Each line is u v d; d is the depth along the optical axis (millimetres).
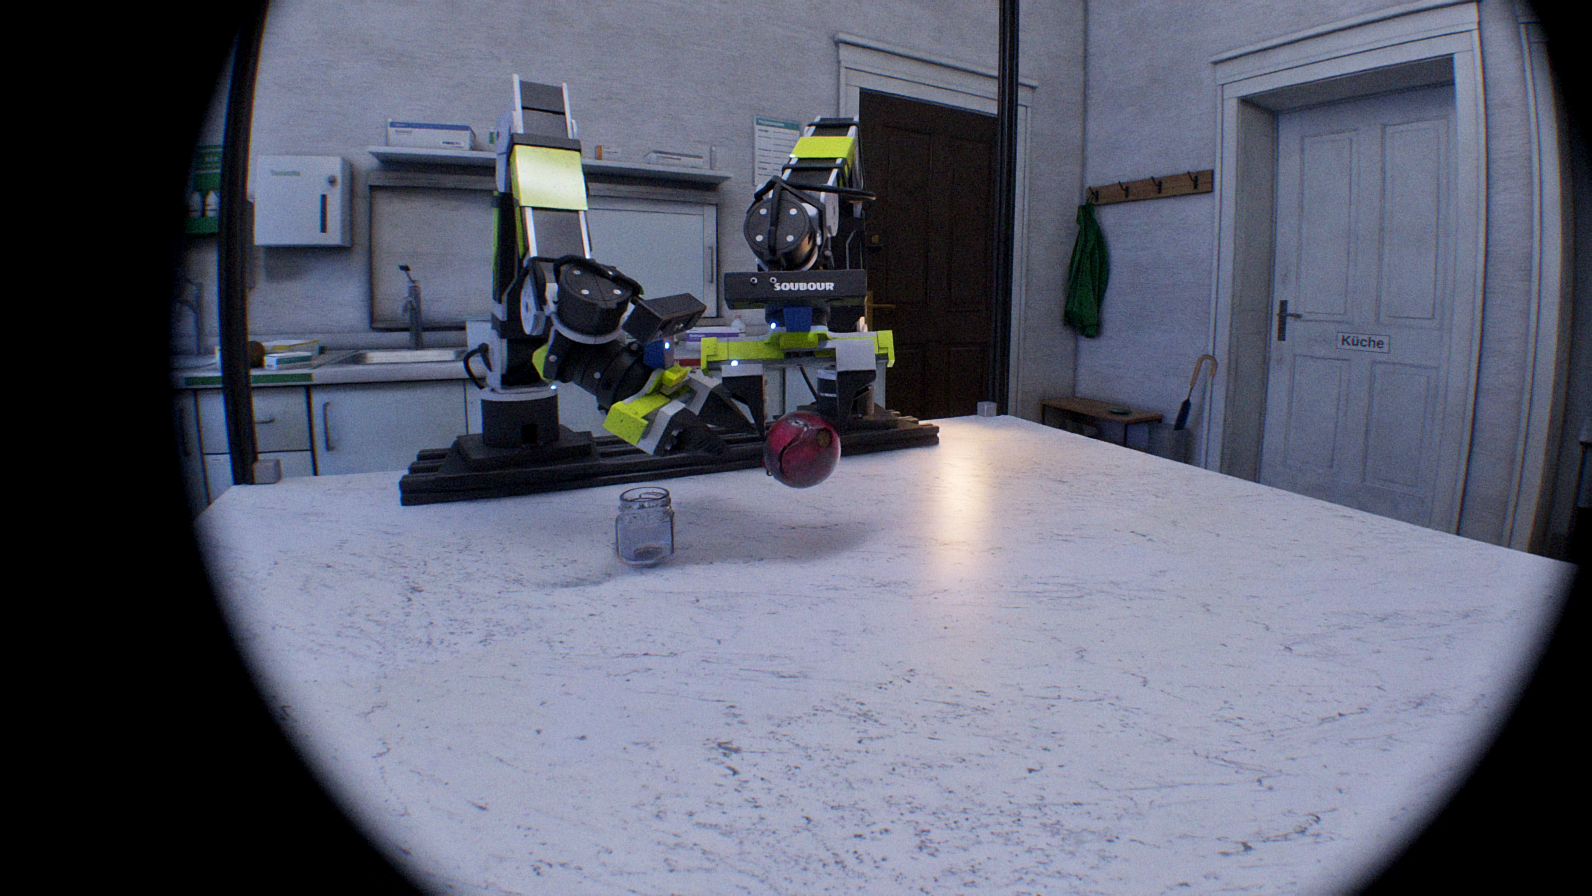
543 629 441
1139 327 3490
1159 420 3344
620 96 2479
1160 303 3366
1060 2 3615
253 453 691
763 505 729
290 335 1950
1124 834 272
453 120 2184
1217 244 3034
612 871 243
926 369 3344
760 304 549
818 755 329
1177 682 395
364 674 358
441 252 2206
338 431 1605
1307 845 251
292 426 1541
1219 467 3063
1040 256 3685
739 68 2713
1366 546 604
